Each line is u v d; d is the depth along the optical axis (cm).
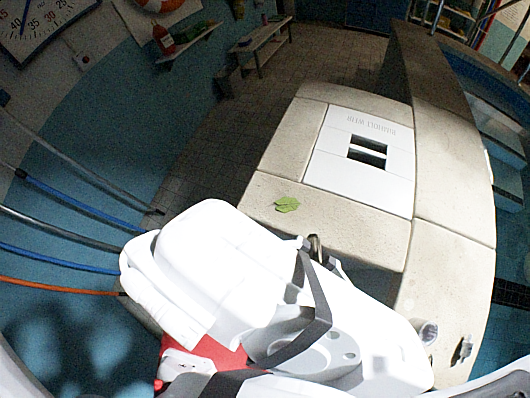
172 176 158.2
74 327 61.6
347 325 6.1
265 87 183.9
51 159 63.7
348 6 187.2
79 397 9.3
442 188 31.3
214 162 154.1
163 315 5.6
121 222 106.4
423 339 19.7
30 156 50.8
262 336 7.3
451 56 61.0
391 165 36.1
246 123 165.4
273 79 188.1
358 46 200.0
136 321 110.7
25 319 36.5
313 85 50.5
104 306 100.9
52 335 44.3
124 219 128.9
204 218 10.3
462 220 27.5
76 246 90.6
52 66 43.8
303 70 187.3
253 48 152.5
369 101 44.4
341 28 235.4
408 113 40.6
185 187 150.1
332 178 37.7
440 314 22.2
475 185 29.0
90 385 37.2
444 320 21.5
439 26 135.5
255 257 9.7
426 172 33.5
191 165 158.3
